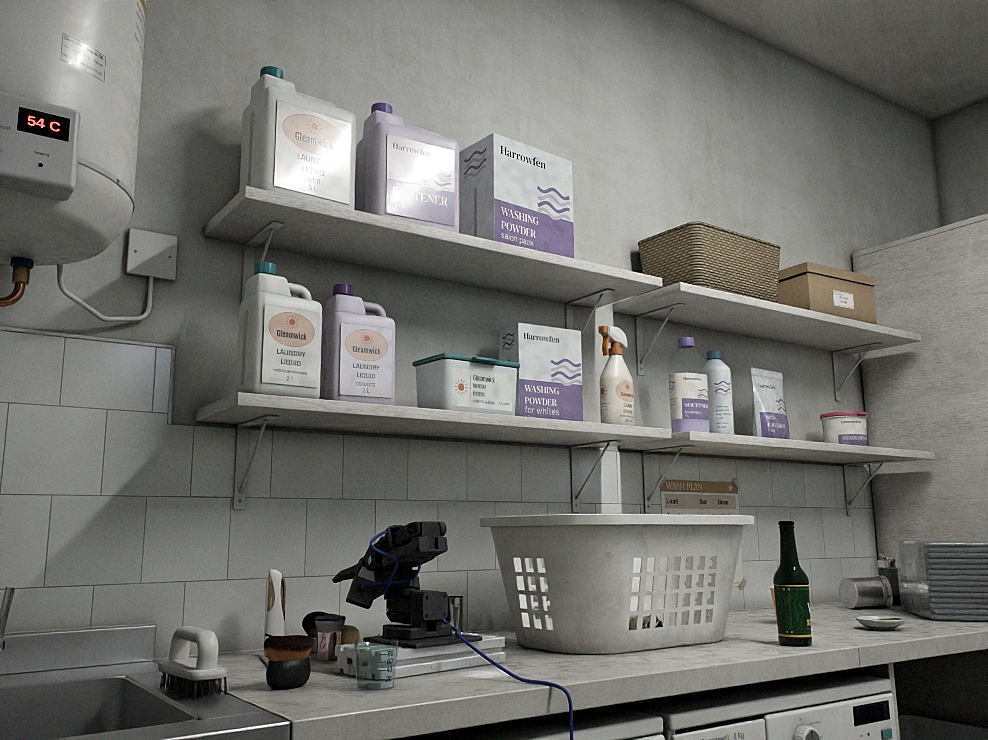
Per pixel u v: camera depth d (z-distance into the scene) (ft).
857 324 8.152
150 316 5.265
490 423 5.579
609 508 7.083
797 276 8.077
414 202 5.745
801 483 8.541
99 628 4.798
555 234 6.488
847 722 5.204
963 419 8.473
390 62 6.550
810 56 9.639
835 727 5.135
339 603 5.645
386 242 5.653
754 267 7.525
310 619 5.158
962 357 8.538
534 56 7.405
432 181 5.842
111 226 4.294
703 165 8.466
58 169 3.769
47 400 4.860
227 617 5.232
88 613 4.815
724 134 8.726
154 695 3.898
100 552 4.894
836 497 8.825
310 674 4.369
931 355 8.793
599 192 7.601
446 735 4.031
